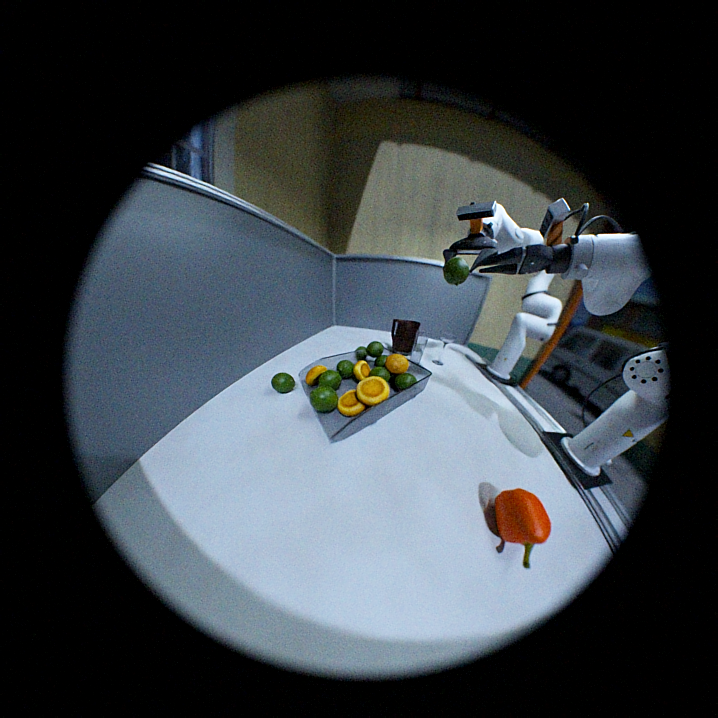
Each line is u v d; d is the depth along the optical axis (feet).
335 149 1.567
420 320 3.184
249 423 0.845
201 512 0.335
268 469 0.614
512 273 0.620
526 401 1.301
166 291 0.463
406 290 2.864
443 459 0.748
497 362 1.682
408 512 0.508
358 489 0.598
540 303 1.061
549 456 0.650
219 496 0.426
